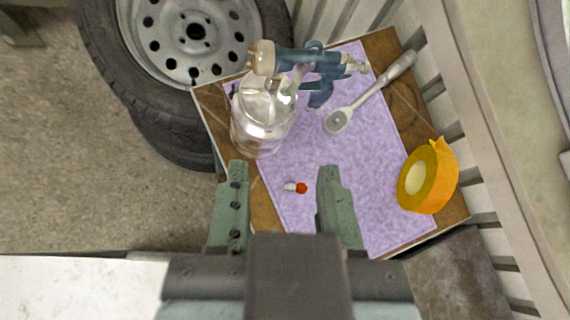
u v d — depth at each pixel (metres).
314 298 0.088
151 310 0.640
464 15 0.536
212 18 0.923
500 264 0.686
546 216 0.553
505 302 0.672
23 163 1.277
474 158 0.618
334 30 0.884
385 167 0.625
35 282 0.602
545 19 0.552
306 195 0.590
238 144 0.527
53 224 1.286
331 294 0.090
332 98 0.609
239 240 0.141
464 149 0.631
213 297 0.110
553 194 0.558
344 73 0.367
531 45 0.558
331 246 0.102
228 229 0.144
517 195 0.565
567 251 0.558
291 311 0.085
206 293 0.111
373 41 0.637
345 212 0.158
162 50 0.879
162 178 1.378
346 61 0.352
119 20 0.842
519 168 0.547
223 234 0.141
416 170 0.592
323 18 0.902
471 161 0.628
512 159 0.547
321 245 0.102
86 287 0.618
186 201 1.394
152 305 0.641
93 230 1.314
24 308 0.597
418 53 0.640
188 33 1.192
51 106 1.305
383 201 0.621
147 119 0.897
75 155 1.313
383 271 0.124
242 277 0.116
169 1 0.881
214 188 1.421
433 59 0.612
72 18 1.340
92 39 0.821
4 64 1.289
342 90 0.614
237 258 0.122
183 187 1.394
